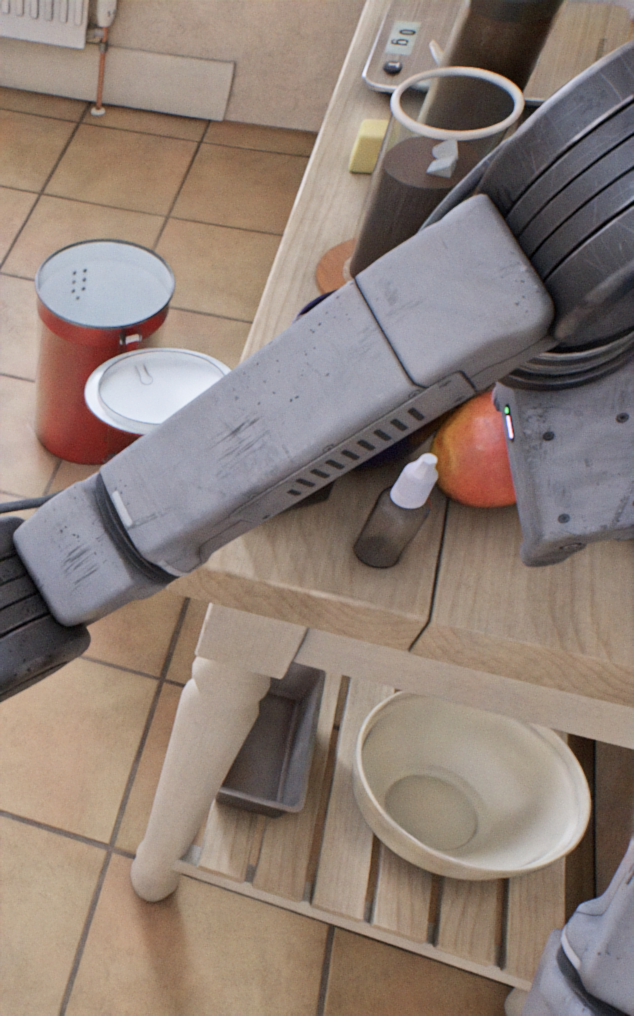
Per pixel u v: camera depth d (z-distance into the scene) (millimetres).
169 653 1642
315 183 861
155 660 1632
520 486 452
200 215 2363
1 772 1514
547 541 427
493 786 1239
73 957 1347
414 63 923
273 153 2496
